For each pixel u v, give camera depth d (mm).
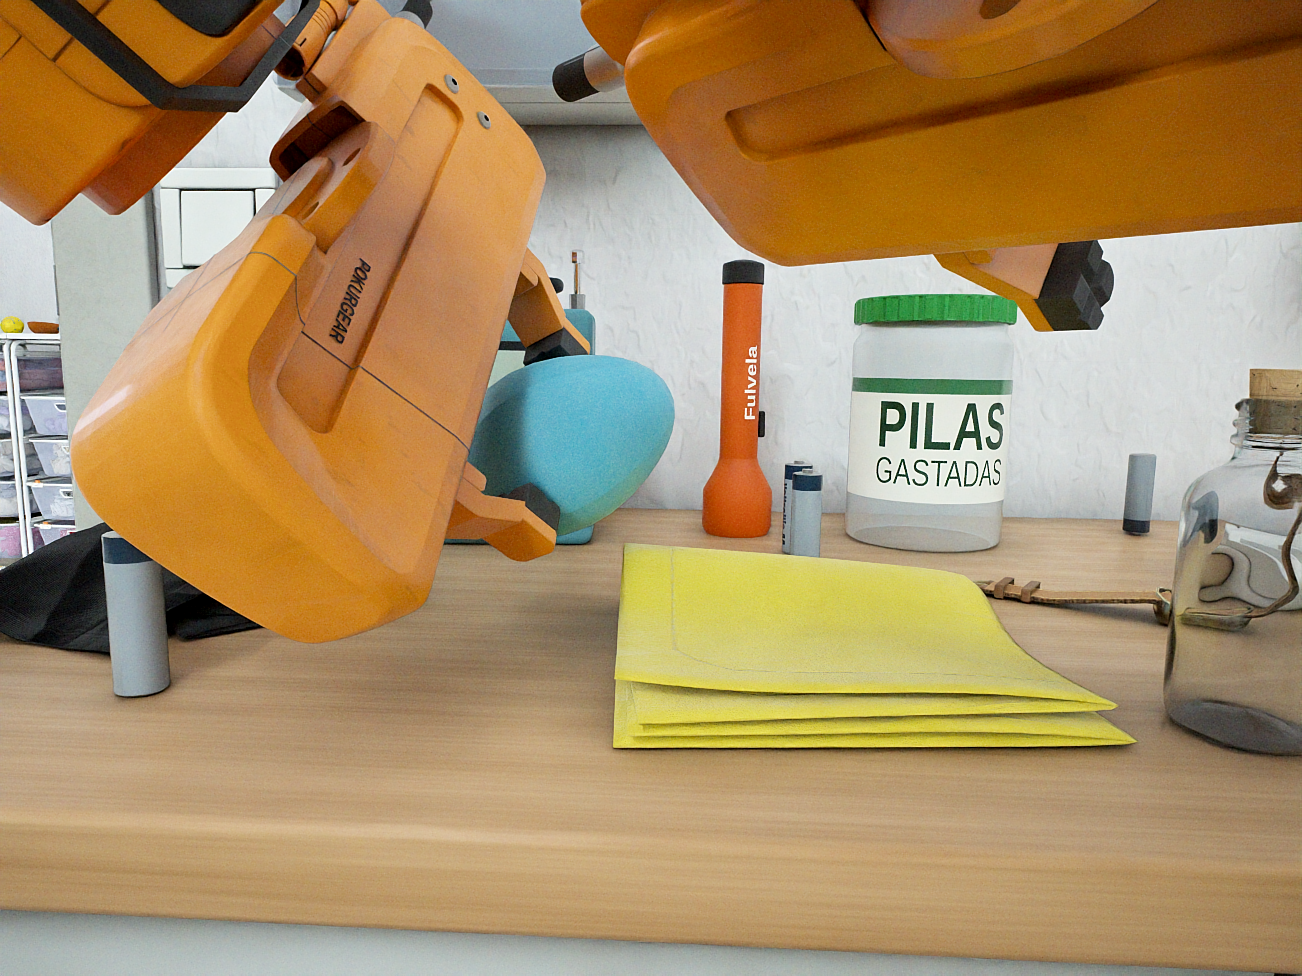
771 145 184
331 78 249
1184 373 573
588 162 575
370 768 209
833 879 178
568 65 213
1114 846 179
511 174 290
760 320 497
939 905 178
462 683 266
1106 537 519
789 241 211
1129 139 139
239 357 165
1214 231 560
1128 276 566
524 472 265
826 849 178
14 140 167
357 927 187
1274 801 199
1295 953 175
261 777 204
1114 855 176
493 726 235
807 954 194
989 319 451
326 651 294
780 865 178
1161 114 132
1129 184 148
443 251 244
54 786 198
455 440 222
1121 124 137
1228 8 115
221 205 584
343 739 225
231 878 186
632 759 216
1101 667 289
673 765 213
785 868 178
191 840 185
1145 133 137
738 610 296
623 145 573
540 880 182
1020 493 590
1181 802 198
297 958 201
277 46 192
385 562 188
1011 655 278
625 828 184
